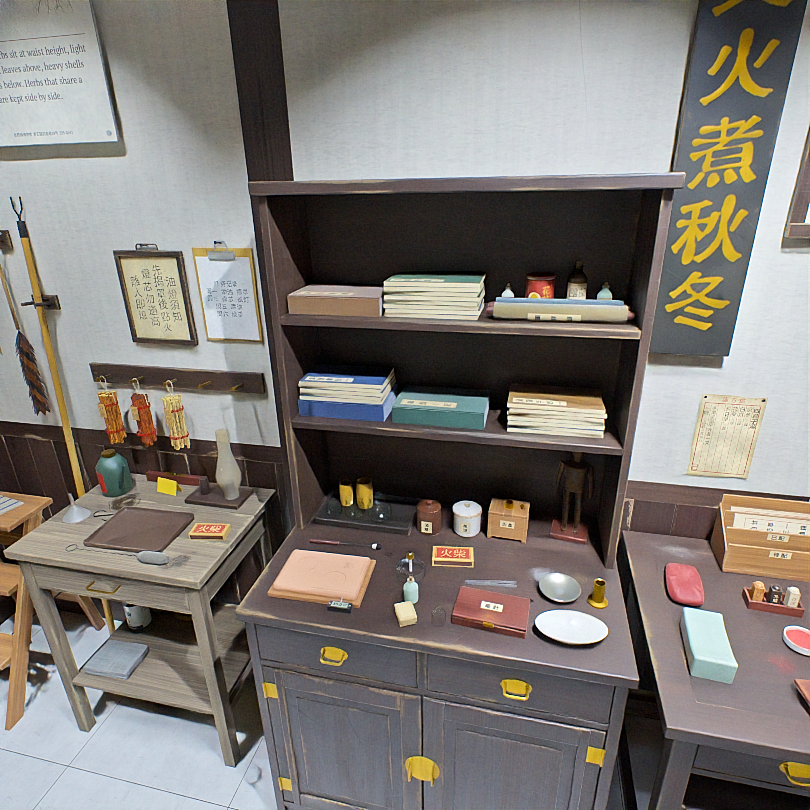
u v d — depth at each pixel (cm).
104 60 149.3
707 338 137.6
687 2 116.3
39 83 153.1
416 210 142.4
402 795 146.4
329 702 138.7
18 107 157.3
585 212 133.4
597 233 134.6
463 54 129.4
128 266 171.0
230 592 218.7
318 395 148.8
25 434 211.2
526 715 125.3
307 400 149.3
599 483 160.1
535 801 134.7
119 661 187.3
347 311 136.6
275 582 136.8
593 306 124.0
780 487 151.5
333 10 132.1
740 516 147.3
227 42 140.3
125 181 161.5
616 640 121.2
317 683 136.2
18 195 171.6
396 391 158.1
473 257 143.7
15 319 183.8
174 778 177.5
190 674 185.1
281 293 137.4
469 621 124.9
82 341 187.7
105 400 185.4
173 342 177.2
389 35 131.4
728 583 142.9
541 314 125.9
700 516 160.2
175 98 148.8
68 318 185.3
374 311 135.0
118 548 160.2
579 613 125.7
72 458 198.8
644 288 118.2
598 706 118.8
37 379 191.8
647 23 119.2
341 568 141.1
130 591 158.4
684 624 125.5
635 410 125.3
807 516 146.5
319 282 156.2
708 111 119.8
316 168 147.3
